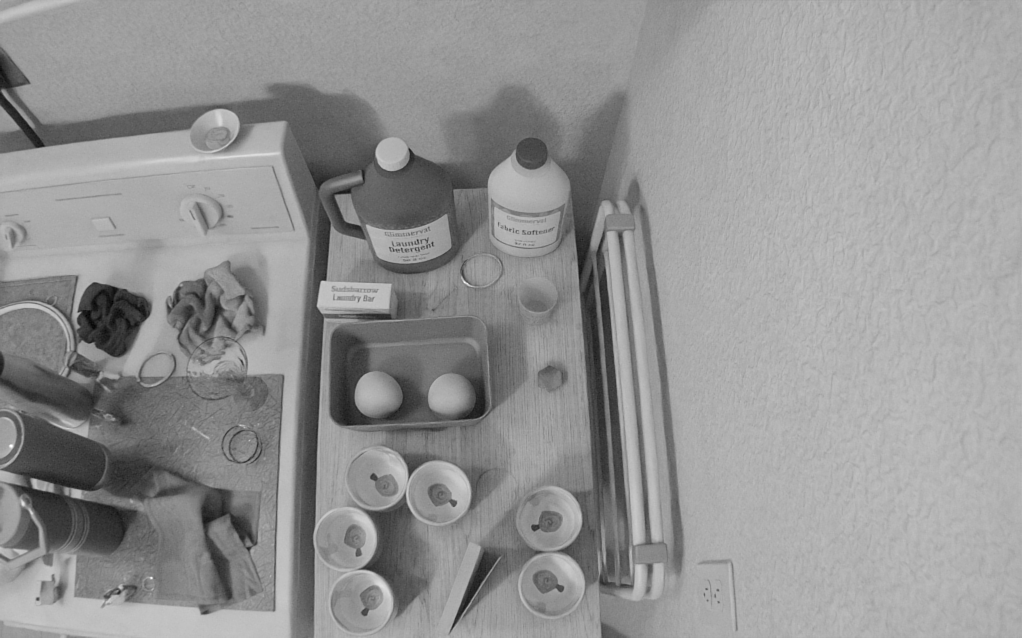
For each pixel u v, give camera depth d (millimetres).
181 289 972
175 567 855
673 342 847
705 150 684
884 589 355
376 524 849
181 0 825
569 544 826
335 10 875
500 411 959
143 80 969
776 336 525
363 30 917
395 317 997
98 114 1033
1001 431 261
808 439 468
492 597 872
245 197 949
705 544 715
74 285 1006
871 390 380
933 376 316
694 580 754
